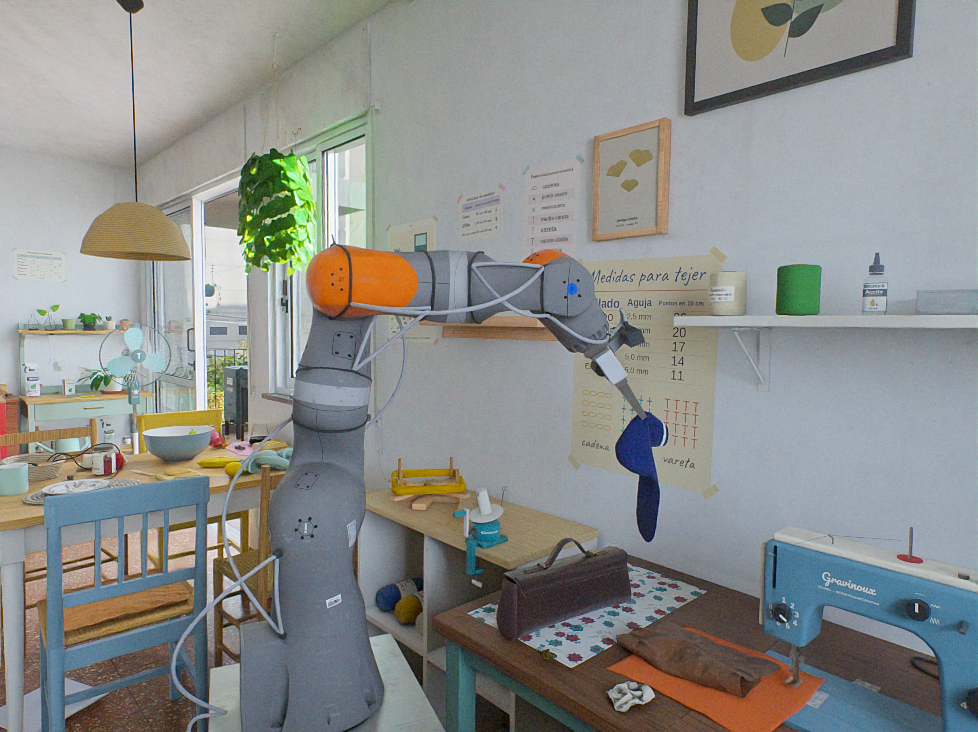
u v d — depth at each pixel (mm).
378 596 2000
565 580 1209
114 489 1752
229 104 3461
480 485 2054
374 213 2418
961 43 1093
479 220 2013
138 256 2577
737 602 1341
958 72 1097
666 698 993
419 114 2230
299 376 1101
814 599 957
